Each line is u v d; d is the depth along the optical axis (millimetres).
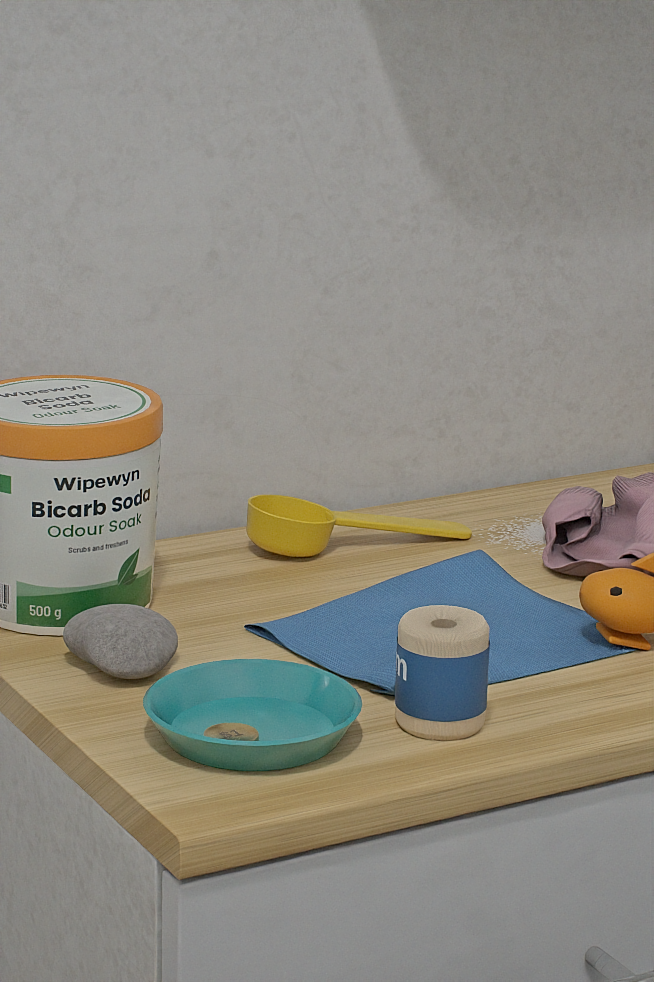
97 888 1074
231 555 1325
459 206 1400
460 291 1417
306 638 1197
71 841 1095
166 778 1041
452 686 1077
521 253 1432
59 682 1143
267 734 1080
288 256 1352
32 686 1138
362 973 1059
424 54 1360
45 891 1134
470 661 1076
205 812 1010
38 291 1282
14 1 1230
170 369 1335
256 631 1210
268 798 1024
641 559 1193
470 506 1419
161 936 1024
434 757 1069
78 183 1276
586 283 1462
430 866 1061
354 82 1342
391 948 1063
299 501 1349
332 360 1386
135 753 1066
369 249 1378
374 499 1428
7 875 1178
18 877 1164
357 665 1164
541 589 1283
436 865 1063
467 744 1084
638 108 1445
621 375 1495
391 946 1063
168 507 1359
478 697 1086
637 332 1492
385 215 1377
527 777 1070
